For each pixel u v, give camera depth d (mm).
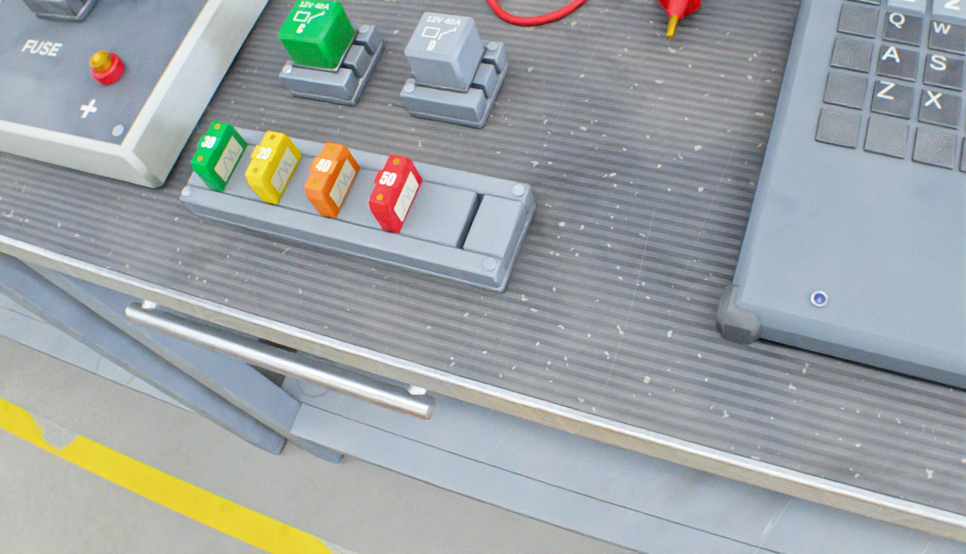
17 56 475
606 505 1020
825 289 324
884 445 319
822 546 943
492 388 368
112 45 457
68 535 1375
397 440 1113
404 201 382
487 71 415
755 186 379
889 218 330
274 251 420
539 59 436
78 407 1481
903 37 362
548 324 372
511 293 382
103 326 916
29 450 1465
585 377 358
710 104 403
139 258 438
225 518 1329
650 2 437
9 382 1540
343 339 391
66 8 462
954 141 336
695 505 996
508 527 1232
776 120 365
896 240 326
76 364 1277
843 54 365
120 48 454
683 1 415
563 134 413
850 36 371
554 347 367
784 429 331
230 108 469
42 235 462
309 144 419
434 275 391
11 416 1505
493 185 386
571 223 391
